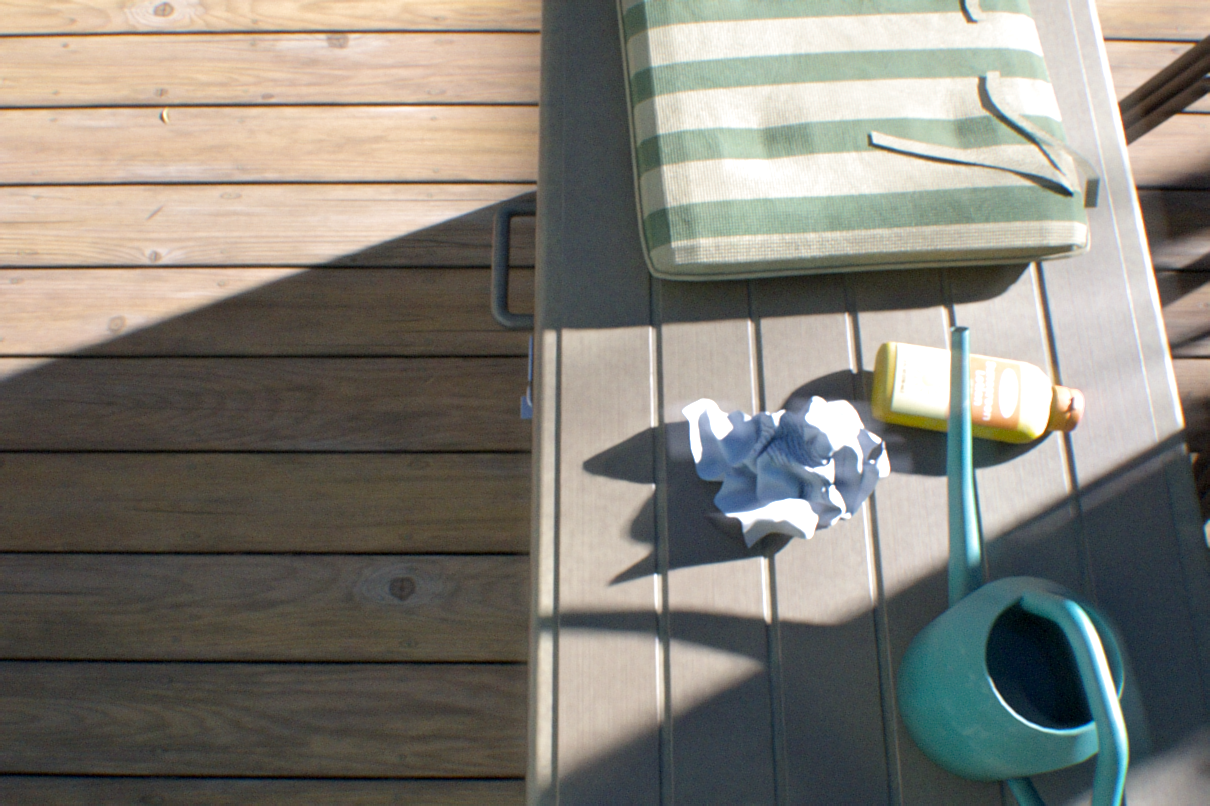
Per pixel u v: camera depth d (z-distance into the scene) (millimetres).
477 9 1846
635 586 908
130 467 1551
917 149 989
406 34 1826
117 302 1644
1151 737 869
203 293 1651
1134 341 993
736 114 1005
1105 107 1088
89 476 1546
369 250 1679
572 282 1006
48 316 1634
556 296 1004
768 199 972
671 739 865
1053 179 981
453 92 1785
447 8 1846
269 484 1546
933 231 970
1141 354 992
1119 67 1824
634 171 1013
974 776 829
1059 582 913
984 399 930
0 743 1414
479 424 1582
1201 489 1317
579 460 946
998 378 936
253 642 1467
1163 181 1745
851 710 874
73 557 1504
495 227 1056
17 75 1789
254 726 1428
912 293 1007
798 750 863
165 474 1549
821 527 928
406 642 1469
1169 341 1644
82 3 1843
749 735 867
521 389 1603
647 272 1011
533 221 1700
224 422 1578
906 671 852
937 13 1048
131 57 1804
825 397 969
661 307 999
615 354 981
